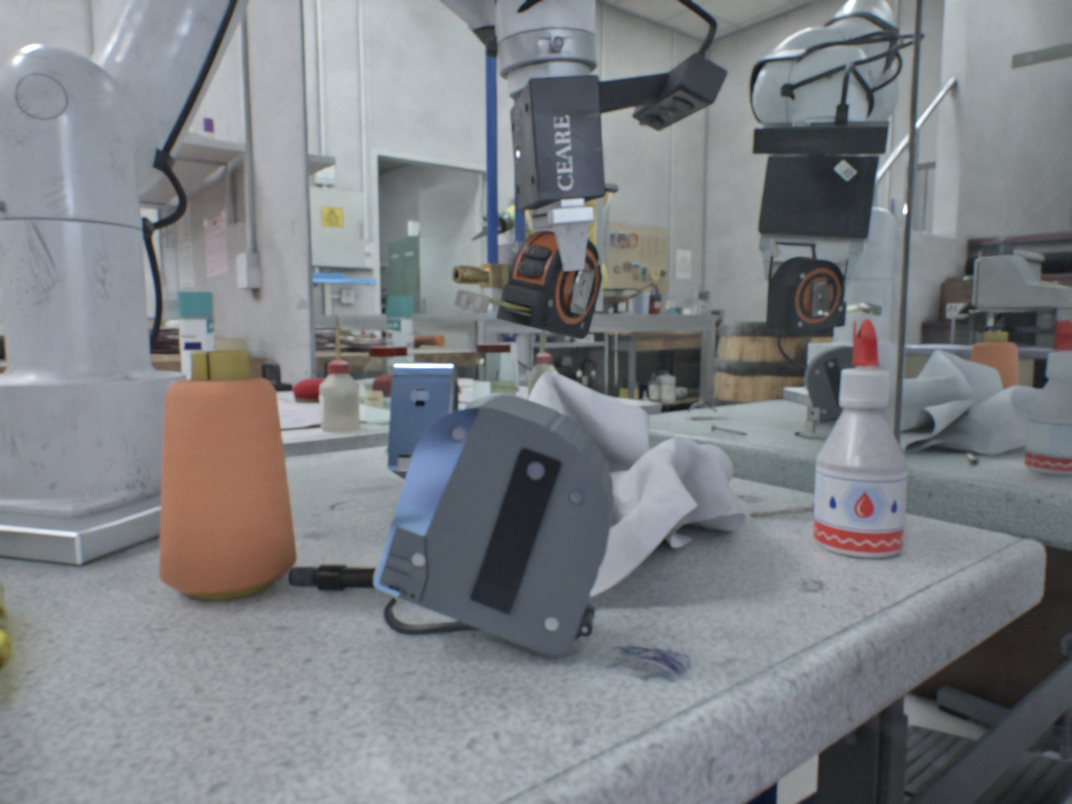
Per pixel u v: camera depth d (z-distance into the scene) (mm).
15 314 432
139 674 262
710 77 514
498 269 931
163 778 203
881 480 382
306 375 1603
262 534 331
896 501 385
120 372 454
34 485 419
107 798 194
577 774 205
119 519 402
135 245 466
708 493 410
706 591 343
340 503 505
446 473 265
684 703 242
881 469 381
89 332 440
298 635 295
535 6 509
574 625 265
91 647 284
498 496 263
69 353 436
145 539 418
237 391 324
